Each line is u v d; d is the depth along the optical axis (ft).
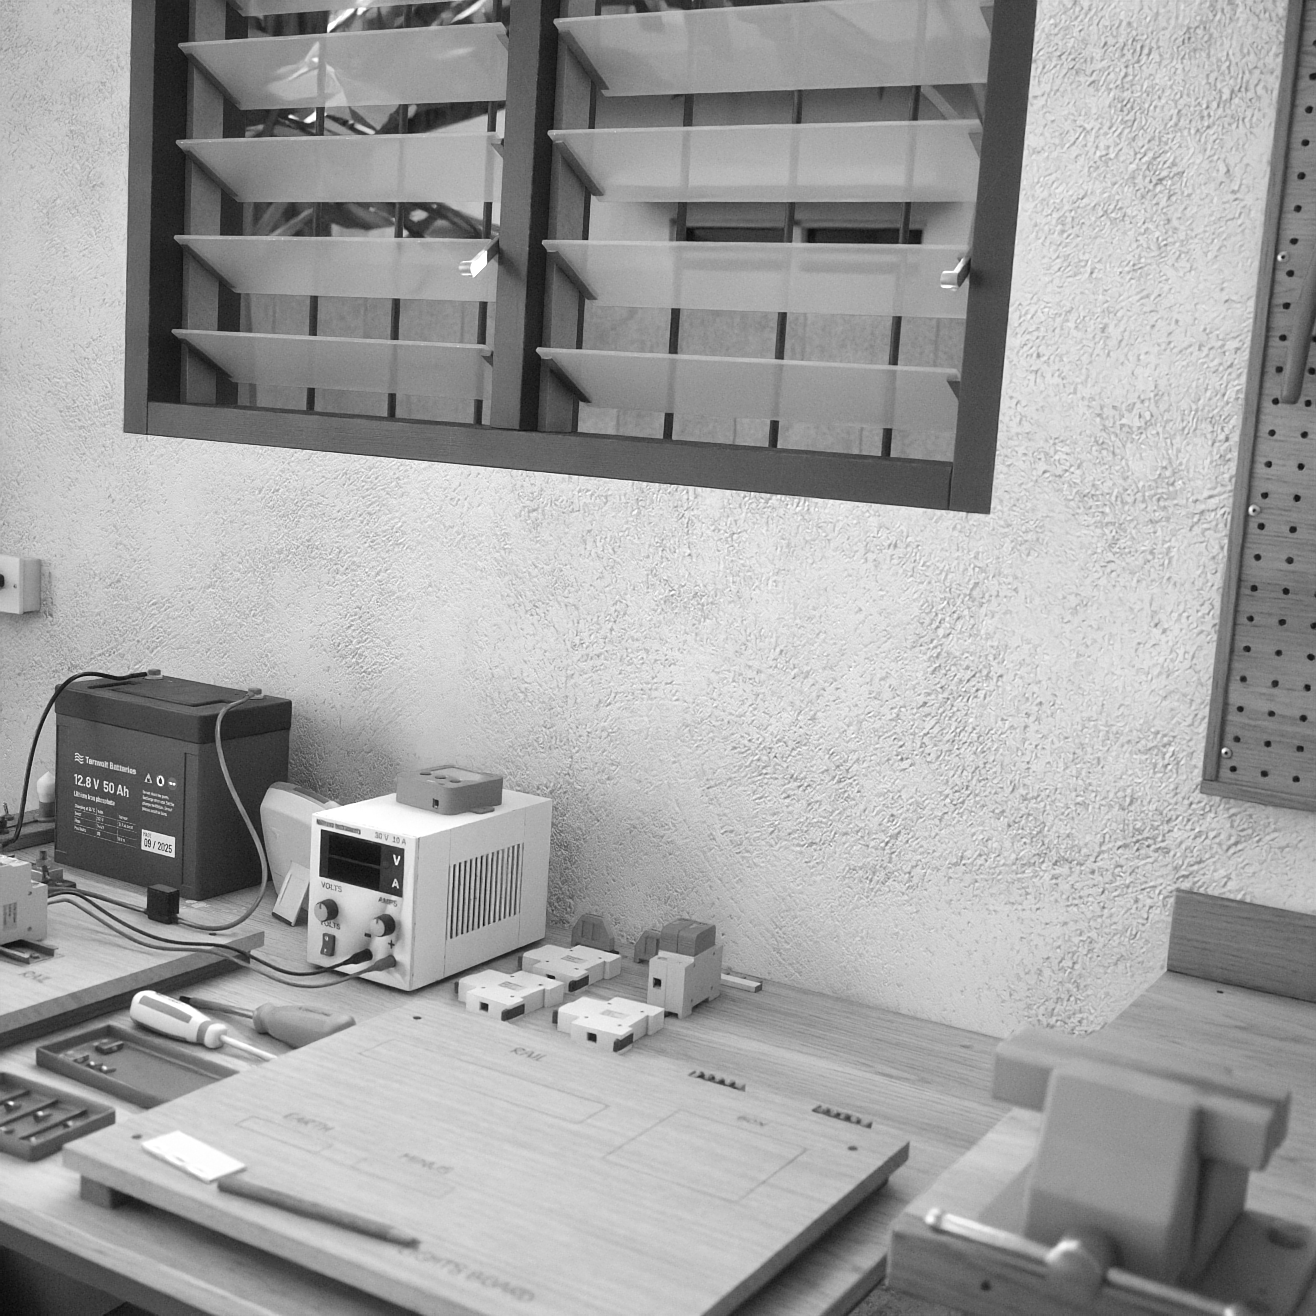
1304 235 4.493
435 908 5.261
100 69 6.772
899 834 5.323
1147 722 4.898
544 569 5.911
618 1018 4.988
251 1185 3.650
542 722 5.975
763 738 5.536
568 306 6.073
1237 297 4.665
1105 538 4.910
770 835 5.556
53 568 7.179
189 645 6.816
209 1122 3.994
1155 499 4.828
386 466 6.223
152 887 5.399
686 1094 4.333
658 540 5.668
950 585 5.162
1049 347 4.942
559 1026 5.021
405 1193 3.708
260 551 6.576
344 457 6.320
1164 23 4.696
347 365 6.574
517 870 5.620
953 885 5.247
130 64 6.689
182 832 6.014
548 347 6.019
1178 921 4.839
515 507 5.949
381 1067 4.378
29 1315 6.301
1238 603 4.665
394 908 5.203
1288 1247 3.157
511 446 5.934
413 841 5.141
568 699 5.910
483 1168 3.851
